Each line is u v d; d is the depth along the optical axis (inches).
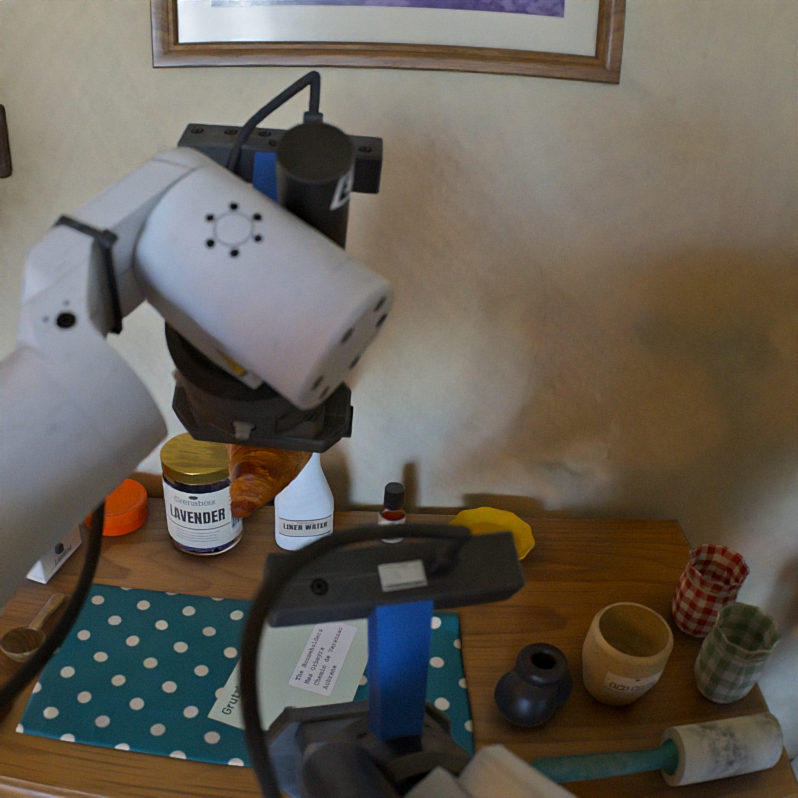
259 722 7.87
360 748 11.76
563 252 28.42
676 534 31.40
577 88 25.55
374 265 29.53
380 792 9.56
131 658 25.32
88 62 26.97
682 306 28.80
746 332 28.94
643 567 29.47
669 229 27.45
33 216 30.04
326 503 30.33
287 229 11.32
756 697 22.15
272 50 25.75
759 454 31.50
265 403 13.86
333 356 10.97
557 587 28.69
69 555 30.50
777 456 31.45
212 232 11.17
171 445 30.71
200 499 29.36
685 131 25.67
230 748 21.80
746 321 28.72
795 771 23.19
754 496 32.57
